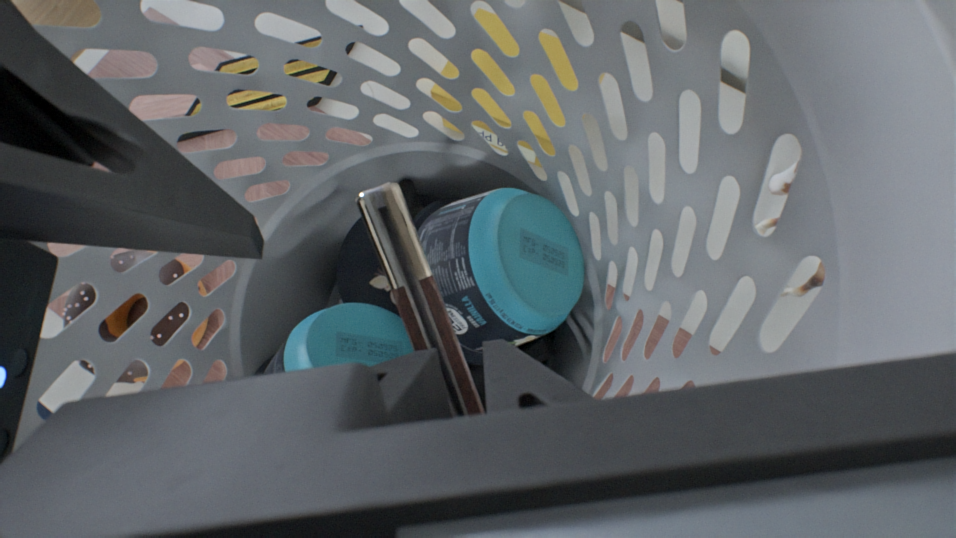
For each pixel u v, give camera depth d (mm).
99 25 175
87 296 360
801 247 125
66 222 77
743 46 416
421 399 69
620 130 419
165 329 351
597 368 266
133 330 219
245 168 425
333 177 310
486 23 388
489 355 87
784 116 128
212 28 466
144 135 74
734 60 433
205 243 87
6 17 64
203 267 262
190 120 223
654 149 414
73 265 195
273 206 295
